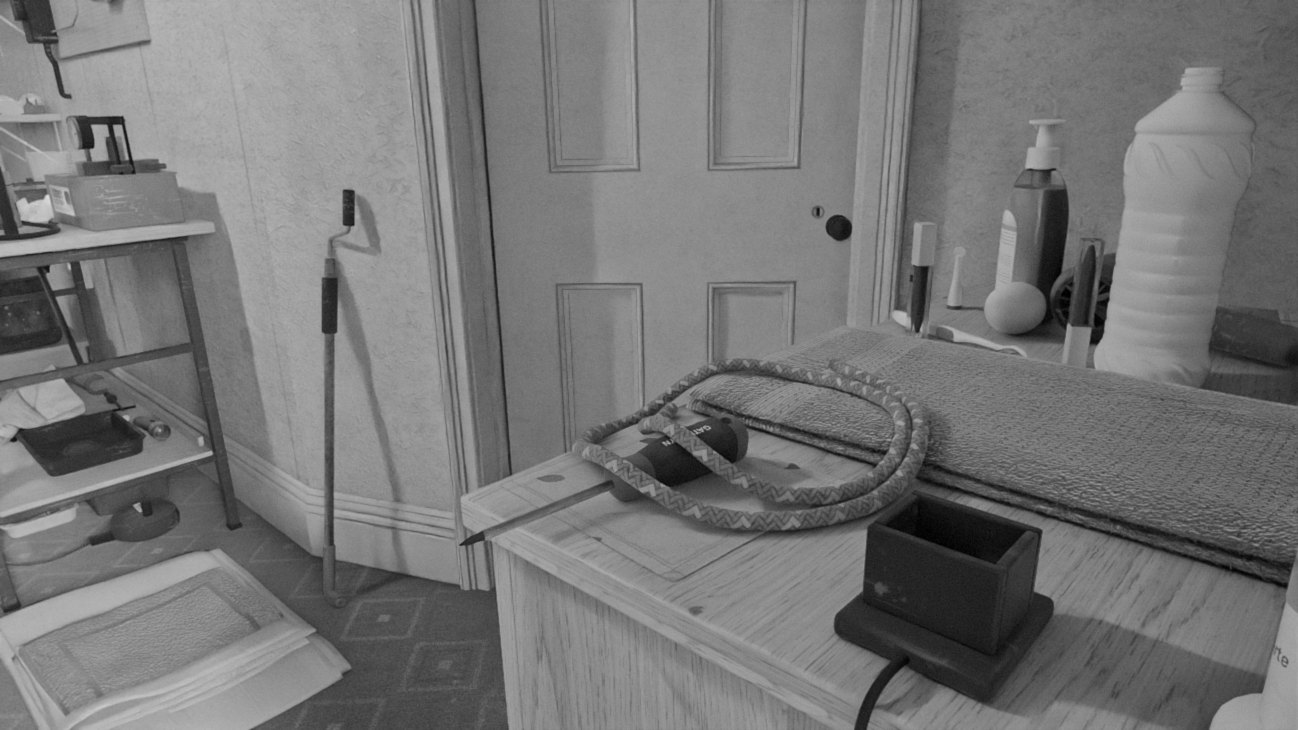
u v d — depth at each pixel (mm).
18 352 2732
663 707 445
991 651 339
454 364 1702
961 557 339
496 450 1823
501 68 1598
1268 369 729
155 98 2059
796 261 1688
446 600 1827
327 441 1776
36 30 2406
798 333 1736
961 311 953
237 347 2088
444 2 1495
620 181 1655
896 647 352
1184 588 406
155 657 1600
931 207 1304
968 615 342
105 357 3081
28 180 2531
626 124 1632
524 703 551
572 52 1594
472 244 1656
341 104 1624
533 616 516
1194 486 466
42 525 2167
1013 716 324
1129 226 658
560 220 1686
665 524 477
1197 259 630
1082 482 477
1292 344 705
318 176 1695
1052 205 846
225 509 2145
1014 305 824
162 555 2039
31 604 1843
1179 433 543
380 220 1675
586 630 479
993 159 1253
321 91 1631
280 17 1612
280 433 2026
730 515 463
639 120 1616
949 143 1267
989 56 1214
